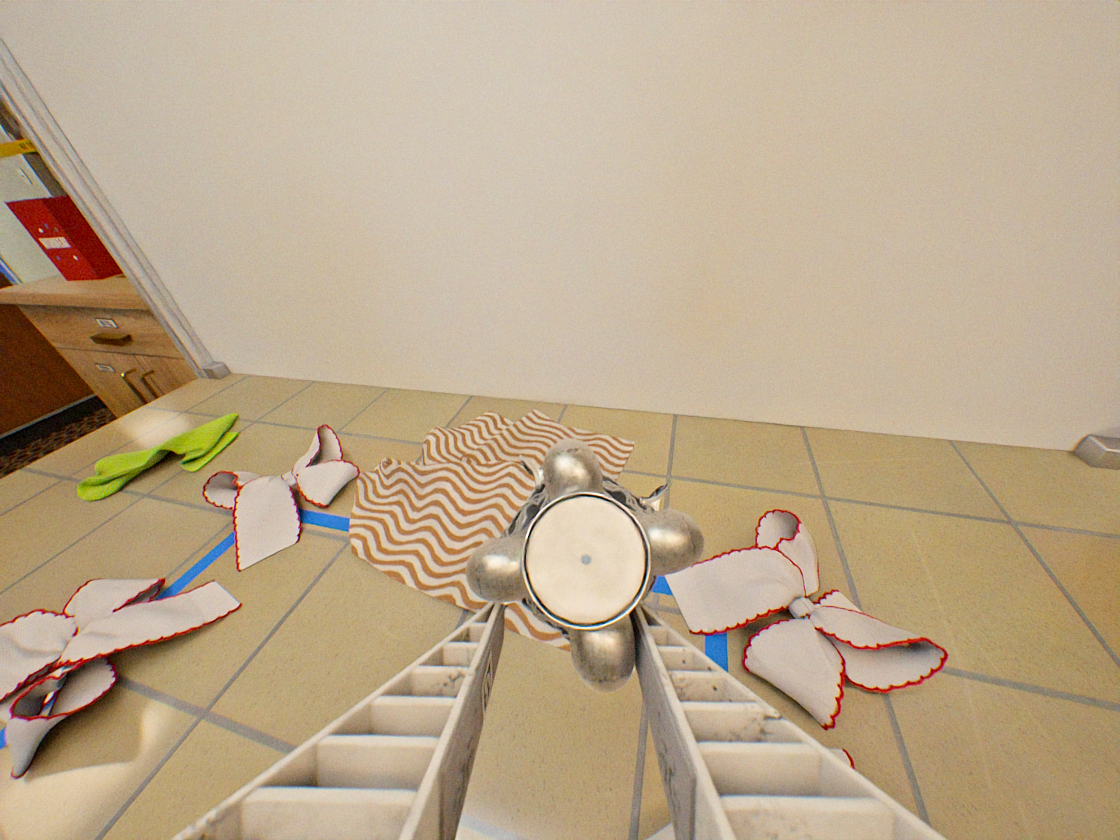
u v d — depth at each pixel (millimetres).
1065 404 449
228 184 575
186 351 780
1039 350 426
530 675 323
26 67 555
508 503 429
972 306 420
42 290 1148
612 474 501
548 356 598
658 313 515
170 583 421
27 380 2081
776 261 445
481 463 514
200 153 559
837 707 290
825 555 390
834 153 380
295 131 505
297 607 387
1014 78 324
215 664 349
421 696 102
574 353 582
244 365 805
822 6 329
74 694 323
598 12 367
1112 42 301
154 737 307
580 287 523
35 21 514
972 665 305
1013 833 235
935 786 253
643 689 118
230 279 681
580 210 469
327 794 68
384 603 384
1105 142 330
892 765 263
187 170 580
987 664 305
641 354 555
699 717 90
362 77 450
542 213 482
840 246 421
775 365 513
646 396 592
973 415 483
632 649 119
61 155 600
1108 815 238
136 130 565
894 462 483
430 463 511
